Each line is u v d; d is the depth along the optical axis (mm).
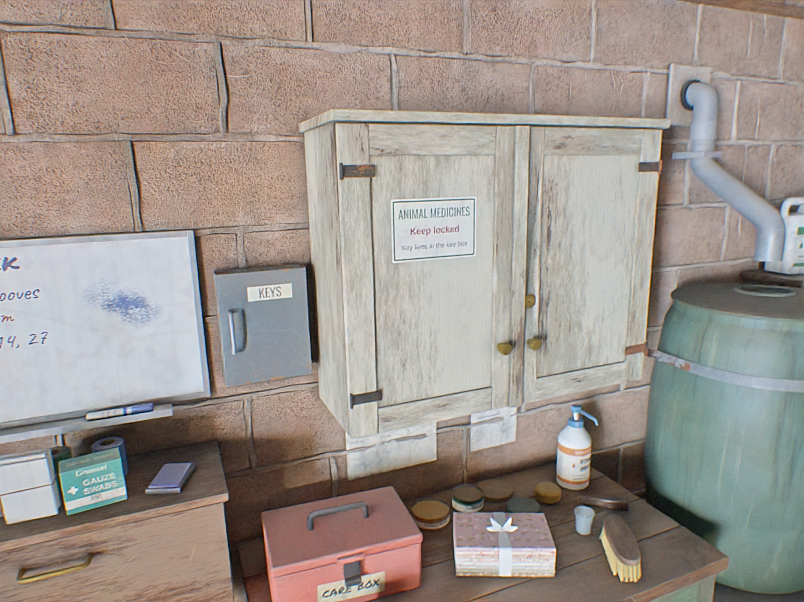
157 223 1200
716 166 1627
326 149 1121
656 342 1873
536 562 1265
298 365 1318
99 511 1050
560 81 1522
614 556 1285
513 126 1185
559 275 1321
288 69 1242
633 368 1471
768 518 1418
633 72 1612
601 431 1855
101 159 1135
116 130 1135
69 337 1165
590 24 1524
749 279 1997
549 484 1587
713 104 1615
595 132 1271
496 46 1426
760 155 1892
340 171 1051
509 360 1305
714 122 1626
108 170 1144
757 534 1440
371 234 1109
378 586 1210
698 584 1331
